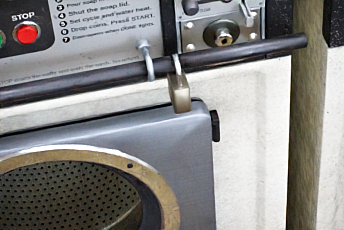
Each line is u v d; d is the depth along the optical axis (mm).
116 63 1126
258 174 1328
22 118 1170
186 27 1100
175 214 1296
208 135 1206
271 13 1110
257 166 1317
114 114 1194
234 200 1362
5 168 1169
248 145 1287
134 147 1194
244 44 1089
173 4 1073
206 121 1188
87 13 1066
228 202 1363
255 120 1254
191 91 1196
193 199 1287
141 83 1153
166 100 1198
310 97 1326
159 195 1261
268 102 1218
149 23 1094
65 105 1152
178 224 1313
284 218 1396
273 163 1303
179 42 1116
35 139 1163
